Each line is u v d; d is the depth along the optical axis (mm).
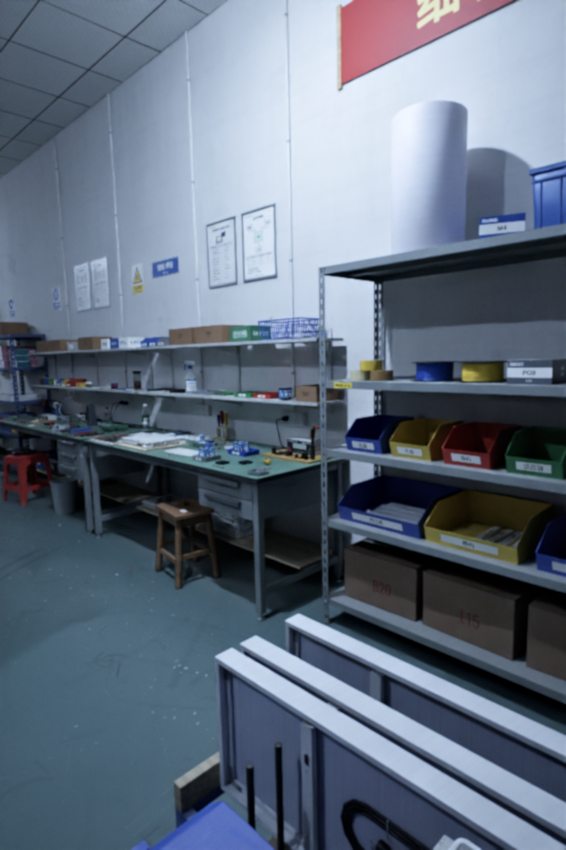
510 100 2296
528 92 2241
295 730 1154
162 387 4556
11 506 5115
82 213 5249
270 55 3252
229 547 3879
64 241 5611
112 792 1711
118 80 4433
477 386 2031
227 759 1336
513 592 2174
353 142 2893
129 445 3675
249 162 3487
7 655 2523
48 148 5635
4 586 3298
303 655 1470
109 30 3750
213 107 3680
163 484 4725
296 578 2962
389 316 2854
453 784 898
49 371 6300
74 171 5270
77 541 4085
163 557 3715
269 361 3565
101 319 5213
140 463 4555
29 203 6163
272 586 2832
